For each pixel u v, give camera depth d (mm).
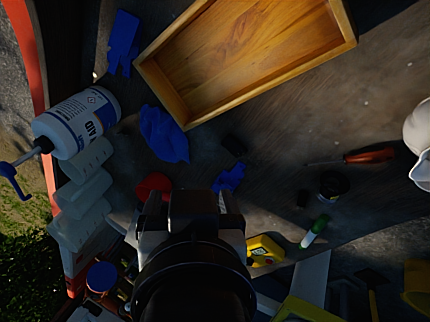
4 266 4537
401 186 413
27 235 4721
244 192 592
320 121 407
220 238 164
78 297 5128
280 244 656
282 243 650
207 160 580
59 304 8043
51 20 434
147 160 685
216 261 127
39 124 471
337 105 380
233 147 491
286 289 2373
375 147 381
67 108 499
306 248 620
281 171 505
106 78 560
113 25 441
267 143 478
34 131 497
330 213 517
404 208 436
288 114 424
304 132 431
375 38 311
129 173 769
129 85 542
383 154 370
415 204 423
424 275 1492
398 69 320
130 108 586
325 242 577
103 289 2116
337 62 344
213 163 577
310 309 507
